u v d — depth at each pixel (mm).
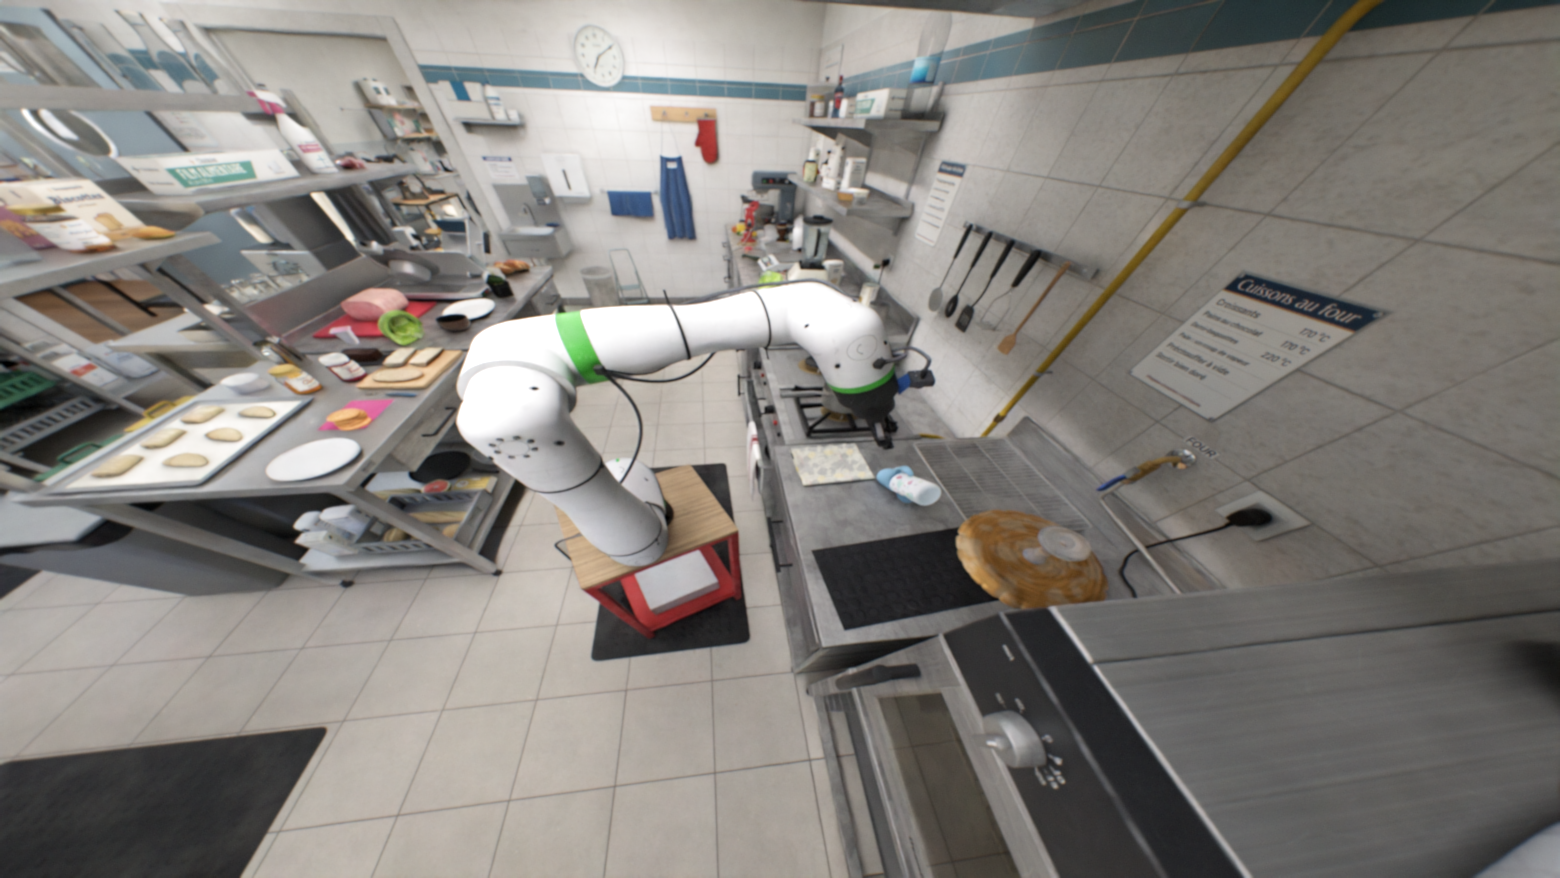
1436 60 461
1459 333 462
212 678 1314
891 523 904
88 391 2118
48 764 1129
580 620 1505
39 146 978
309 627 1452
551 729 1236
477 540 1519
